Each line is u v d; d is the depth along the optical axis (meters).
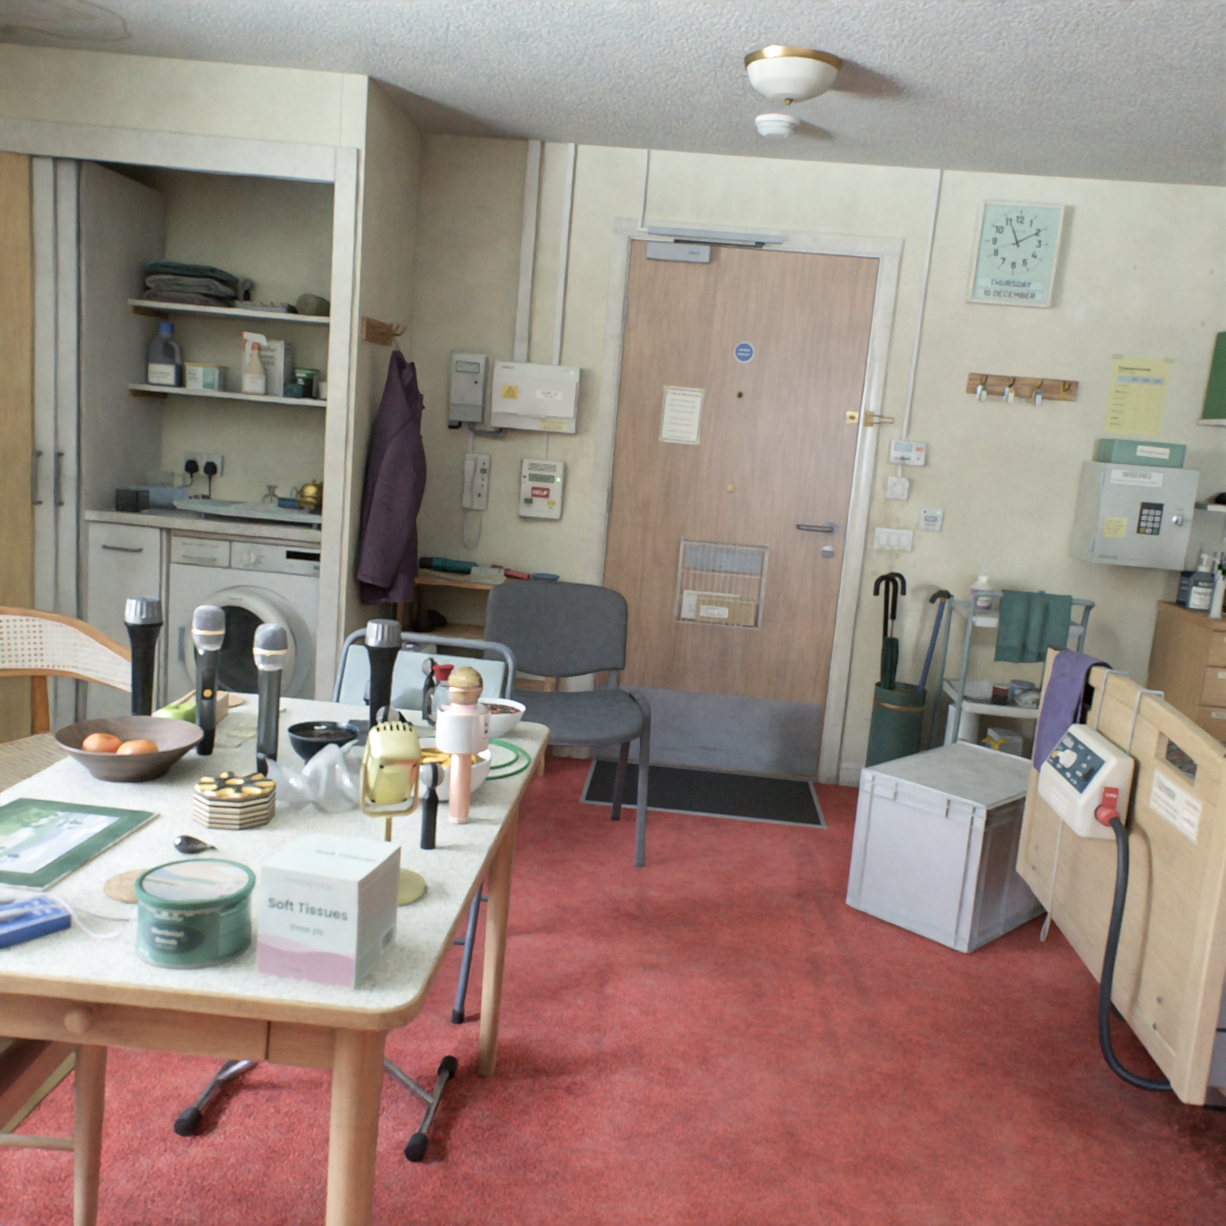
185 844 1.583
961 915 3.230
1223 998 1.988
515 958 2.971
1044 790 2.542
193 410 4.637
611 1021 2.705
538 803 4.152
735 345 4.452
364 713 2.369
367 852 1.325
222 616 1.985
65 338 3.967
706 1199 2.122
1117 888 2.196
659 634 4.650
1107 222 4.293
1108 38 2.846
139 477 4.495
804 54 3.081
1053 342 4.372
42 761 2.904
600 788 4.365
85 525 4.133
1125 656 4.537
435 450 4.595
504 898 2.368
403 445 4.019
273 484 4.662
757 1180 2.187
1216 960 1.960
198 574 4.183
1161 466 4.216
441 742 1.755
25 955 1.289
